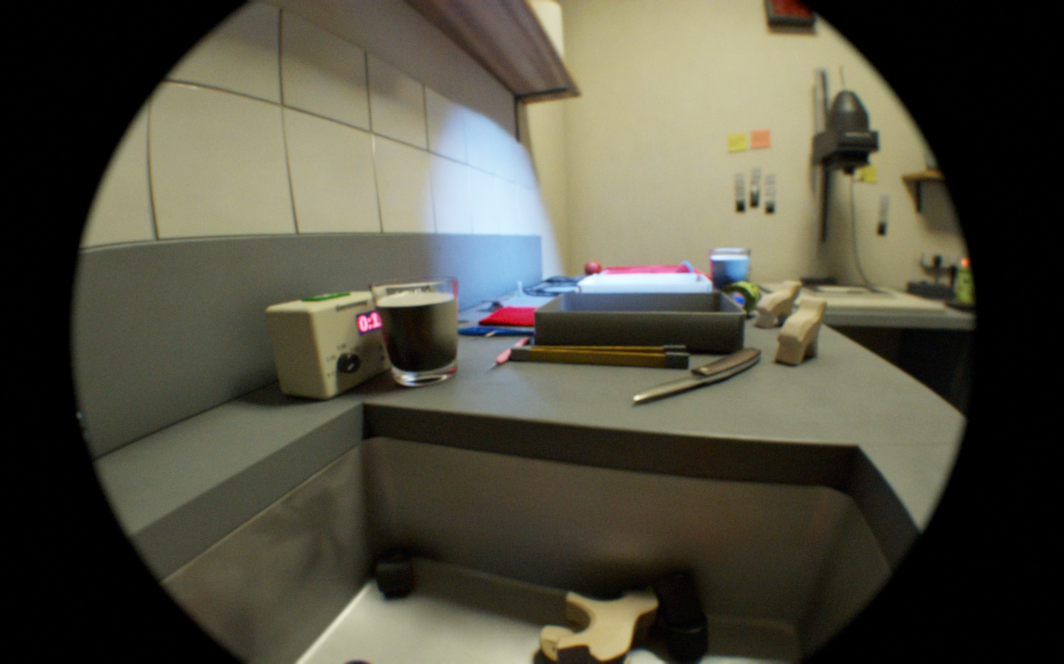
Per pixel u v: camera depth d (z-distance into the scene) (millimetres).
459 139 768
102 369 233
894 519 162
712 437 244
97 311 229
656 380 345
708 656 245
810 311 371
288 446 258
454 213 763
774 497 240
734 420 261
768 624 262
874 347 1516
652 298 582
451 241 722
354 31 477
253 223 370
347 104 477
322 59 428
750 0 1305
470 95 814
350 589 311
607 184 1699
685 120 1531
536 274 1243
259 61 349
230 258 334
